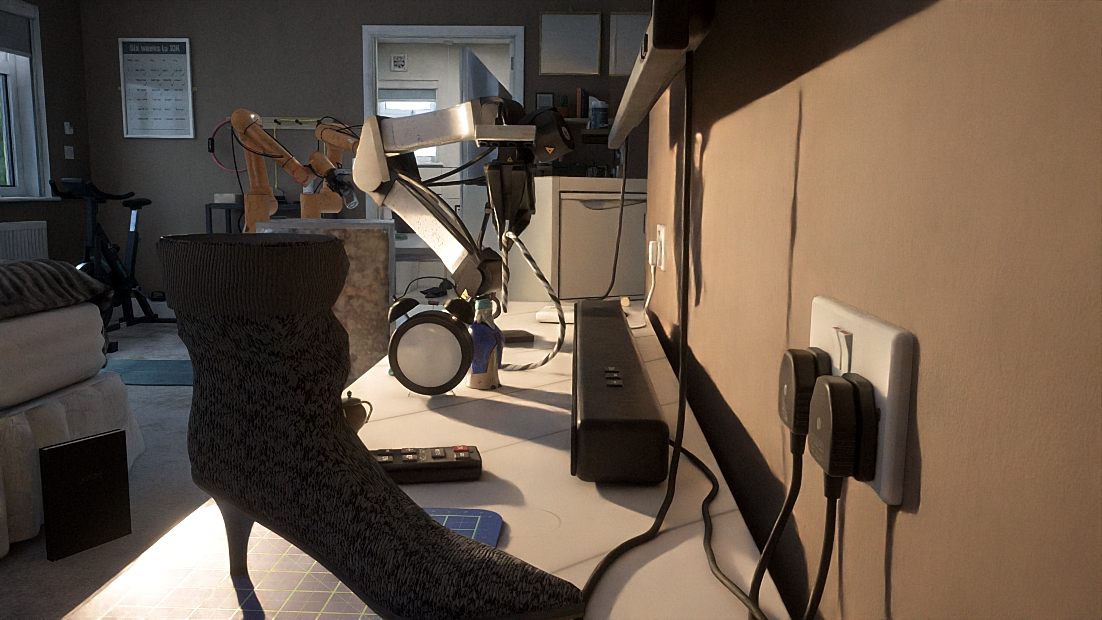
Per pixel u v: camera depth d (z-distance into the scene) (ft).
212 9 18.510
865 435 1.318
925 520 1.200
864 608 1.451
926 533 1.195
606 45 18.265
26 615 6.115
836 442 1.330
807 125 1.891
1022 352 0.942
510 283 7.800
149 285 19.449
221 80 18.719
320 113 18.730
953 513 1.110
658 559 1.888
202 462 1.646
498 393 3.418
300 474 1.620
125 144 19.011
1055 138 0.883
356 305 9.771
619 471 2.315
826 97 1.743
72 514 7.094
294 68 18.615
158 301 17.933
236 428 1.627
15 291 7.469
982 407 1.034
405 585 1.540
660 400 3.338
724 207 3.023
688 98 2.177
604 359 3.142
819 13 1.808
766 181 2.316
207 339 1.579
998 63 1.010
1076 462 0.835
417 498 2.242
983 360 1.034
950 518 1.118
